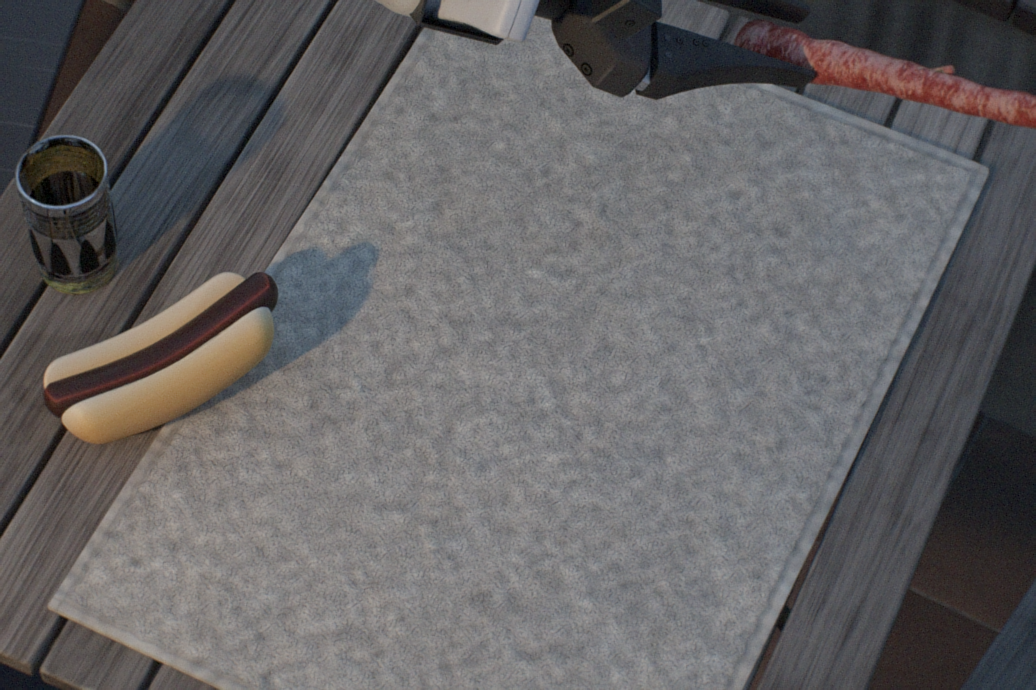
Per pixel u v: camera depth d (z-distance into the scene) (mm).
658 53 1443
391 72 1668
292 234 1581
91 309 1553
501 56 1661
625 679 1409
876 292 1557
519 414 1507
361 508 1471
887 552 1459
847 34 2094
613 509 1471
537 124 1630
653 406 1510
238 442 1495
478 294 1556
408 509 1470
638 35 1435
